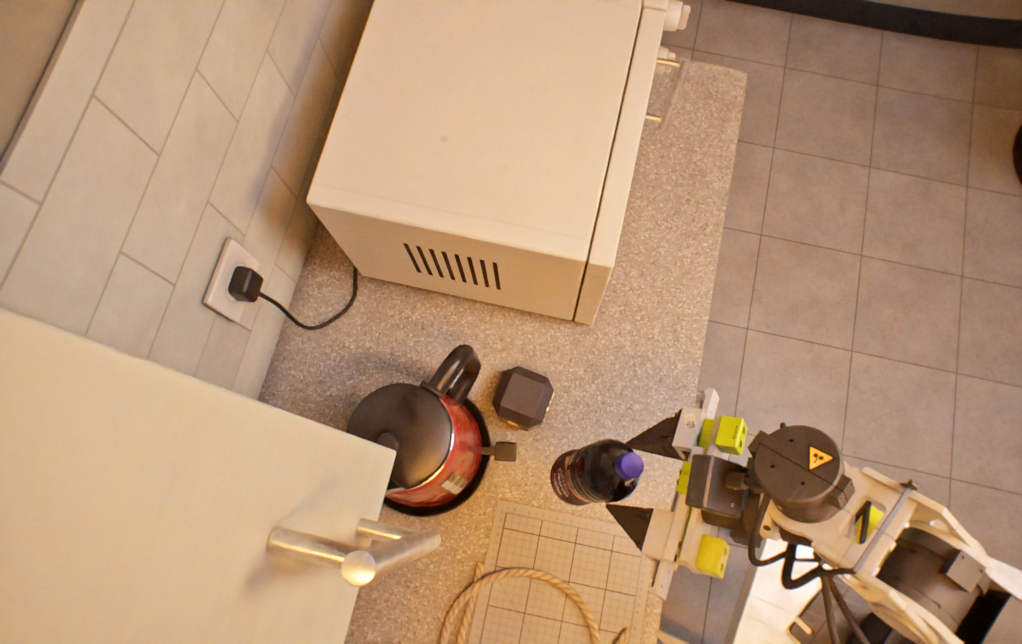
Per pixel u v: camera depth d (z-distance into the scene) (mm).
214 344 814
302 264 1018
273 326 965
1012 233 2011
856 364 1905
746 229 2015
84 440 134
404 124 781
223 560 209
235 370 881
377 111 786
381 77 798
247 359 908
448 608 892
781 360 1908
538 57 805
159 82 614
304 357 983
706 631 1719
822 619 891
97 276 589
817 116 2118
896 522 483
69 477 132
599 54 806
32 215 509
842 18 2199
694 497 530
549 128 780
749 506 567
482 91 793
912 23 2158
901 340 1923
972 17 2098
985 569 470
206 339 793
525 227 747
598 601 891
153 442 157
